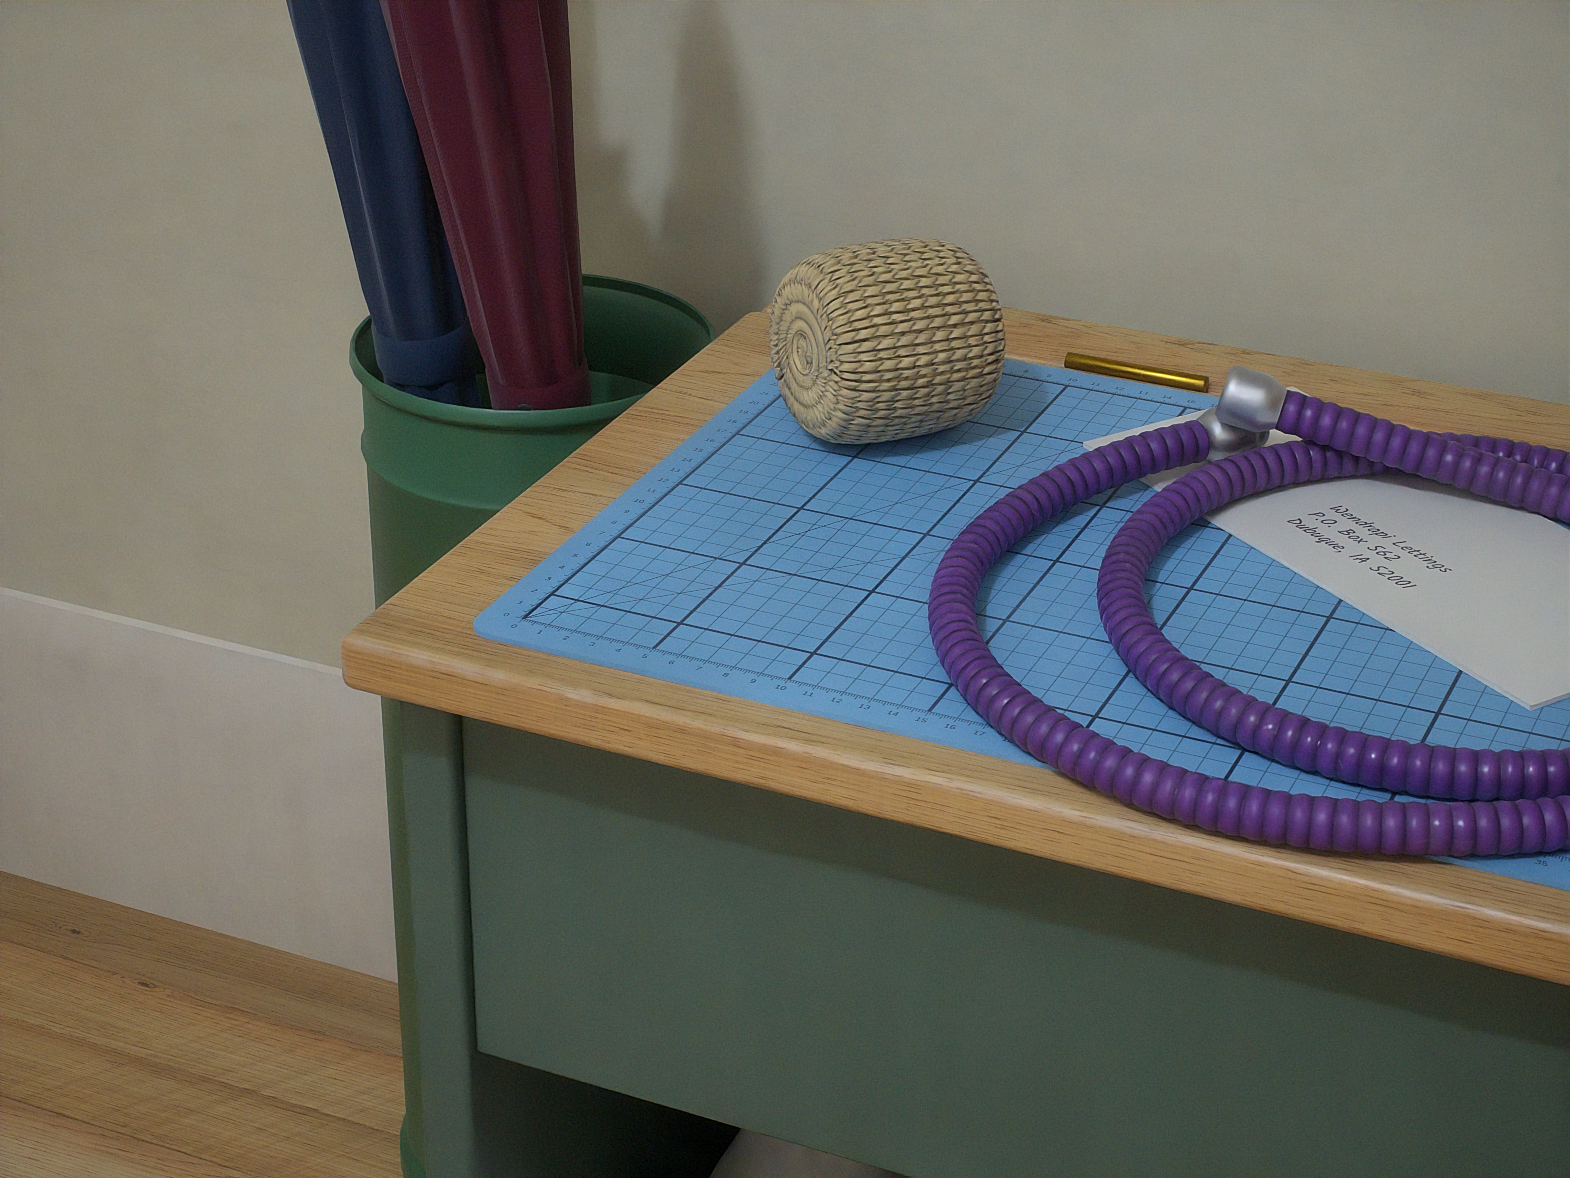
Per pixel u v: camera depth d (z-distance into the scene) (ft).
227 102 4.810
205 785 5.400
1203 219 4.192
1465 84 3.958
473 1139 3.778
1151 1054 3.298
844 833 3.349
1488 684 3.284
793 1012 3.488
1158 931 3.227
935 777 3.127
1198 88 4.115
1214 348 4.151
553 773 3.490
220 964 5.451
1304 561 3.535
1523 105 3.938
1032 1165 3.433
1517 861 2.973
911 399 3.718
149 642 5.348
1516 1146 3.150
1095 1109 3.362
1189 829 3.035
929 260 3.740
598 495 3.712
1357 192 4.082
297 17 3.896
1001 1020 3.365
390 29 3.796
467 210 3.898
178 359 5.074
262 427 5.059
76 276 5.092
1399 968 3.119
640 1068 3.625
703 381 4.027
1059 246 4.302
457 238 3.981
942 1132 3.469
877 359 3.678
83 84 4.916
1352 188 4.083
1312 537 3.591
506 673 3.314
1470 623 3.401
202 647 5.305
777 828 3.385
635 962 3.558
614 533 3.603
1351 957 3.138
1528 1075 3.108
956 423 3.812
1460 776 3.043
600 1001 3.607
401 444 4.197
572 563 3.532
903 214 4.385
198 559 5.243
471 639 3.379
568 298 4.019
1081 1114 3.373
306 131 4.769
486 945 3.648
